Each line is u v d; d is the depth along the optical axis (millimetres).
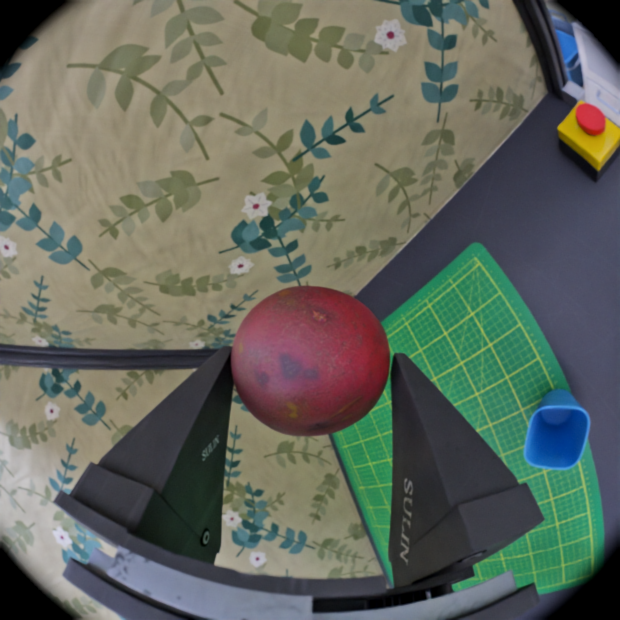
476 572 196
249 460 407
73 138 109
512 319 256
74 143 113
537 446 165
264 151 199
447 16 98
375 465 412
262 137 187
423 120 206
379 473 402
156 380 402
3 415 172
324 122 190
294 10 95
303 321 90
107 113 111
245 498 356
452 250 330
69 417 264
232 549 281
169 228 229
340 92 167
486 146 250
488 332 282
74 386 298
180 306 339
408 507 68
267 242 299
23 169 95
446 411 76
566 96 132
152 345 395
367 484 420
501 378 261
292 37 115
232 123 166
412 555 53
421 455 68
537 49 102
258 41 112
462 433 66
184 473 59
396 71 154
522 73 144
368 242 363
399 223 346
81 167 133
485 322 286
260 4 85
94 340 319
